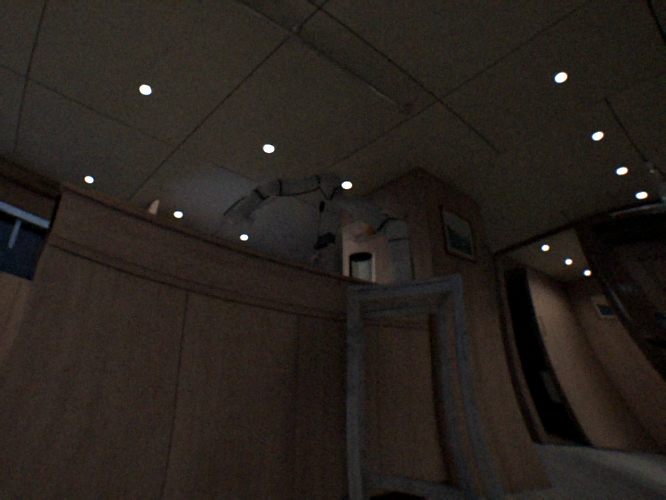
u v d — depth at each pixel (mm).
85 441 852
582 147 2353
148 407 984
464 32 1690
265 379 1275
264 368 1298
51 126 2457
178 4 1670
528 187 2828
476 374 1986
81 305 1027
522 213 3225
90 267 1107
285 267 1595
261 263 1532
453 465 1540
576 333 4860
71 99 2222
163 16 1724
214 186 2962
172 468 936
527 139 2318
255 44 1847
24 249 4474
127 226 1259
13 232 4467
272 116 2269
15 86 2131
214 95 2148
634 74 1781
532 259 4387
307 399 1325
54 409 844
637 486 2590
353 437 1015
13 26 1746
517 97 2004
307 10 1675
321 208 2115
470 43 1738
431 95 2052
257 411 1184
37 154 2775
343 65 1838
